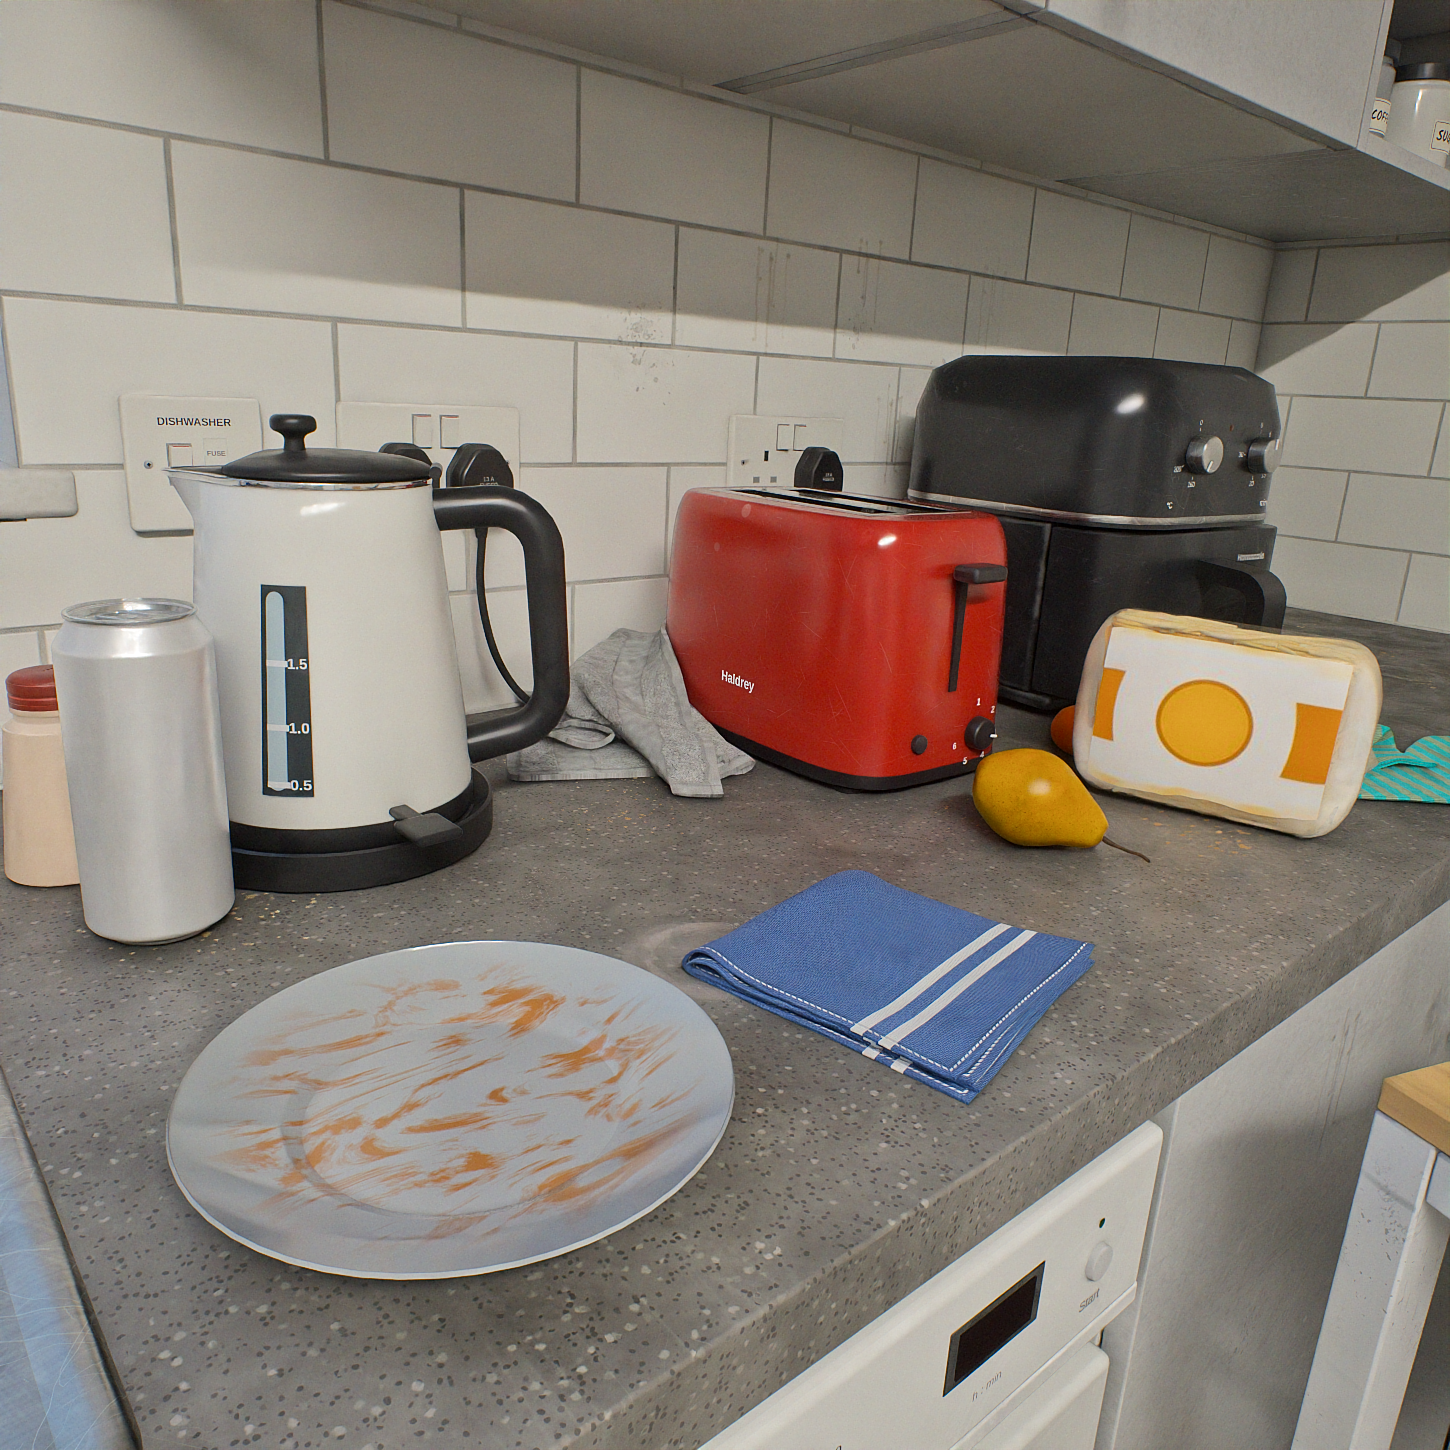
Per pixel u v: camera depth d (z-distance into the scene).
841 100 0.951
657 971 0.529
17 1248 0.341
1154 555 0.925
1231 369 0.982
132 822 0.499
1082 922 0.602
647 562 1.005
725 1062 0.426
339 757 0.585
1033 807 0.666
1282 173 1.146
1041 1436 0.581
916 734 0.770
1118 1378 0.631
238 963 0.517
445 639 0.629
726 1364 0.331
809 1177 0.395
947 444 1.024
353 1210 0.354
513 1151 0.392
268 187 0.727
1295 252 1.582
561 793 0.751
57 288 0.666
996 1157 0.412
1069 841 0.680
